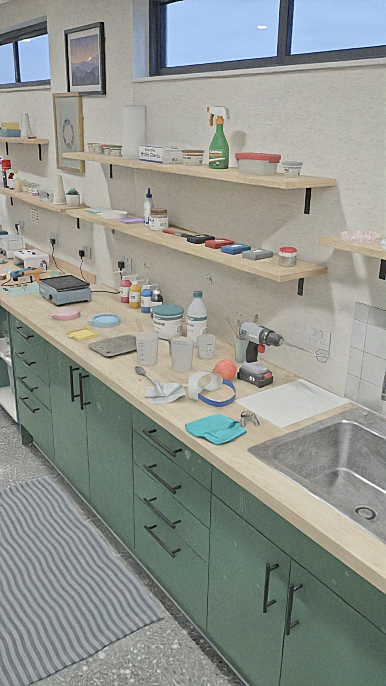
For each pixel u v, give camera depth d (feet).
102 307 10.132
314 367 7.301
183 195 8.879
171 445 6.698
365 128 6.054
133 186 10.013
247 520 5.744
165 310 8.701
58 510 9.654
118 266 10.757
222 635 6.563
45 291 10.383
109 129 10.313
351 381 6.817
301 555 5.168
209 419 6.267
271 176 6.623
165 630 7.452
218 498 6.111
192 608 7.026
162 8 9.127
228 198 8.037
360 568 4.420
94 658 7.050
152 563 7.703
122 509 8.170
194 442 6.025
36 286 11.657
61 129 11.759
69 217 12.356
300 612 5.332
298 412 6.607
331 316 6.915
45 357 9.556
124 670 6.904
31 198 12.420
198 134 8.309
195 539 6.653
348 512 4.923
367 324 6.473
